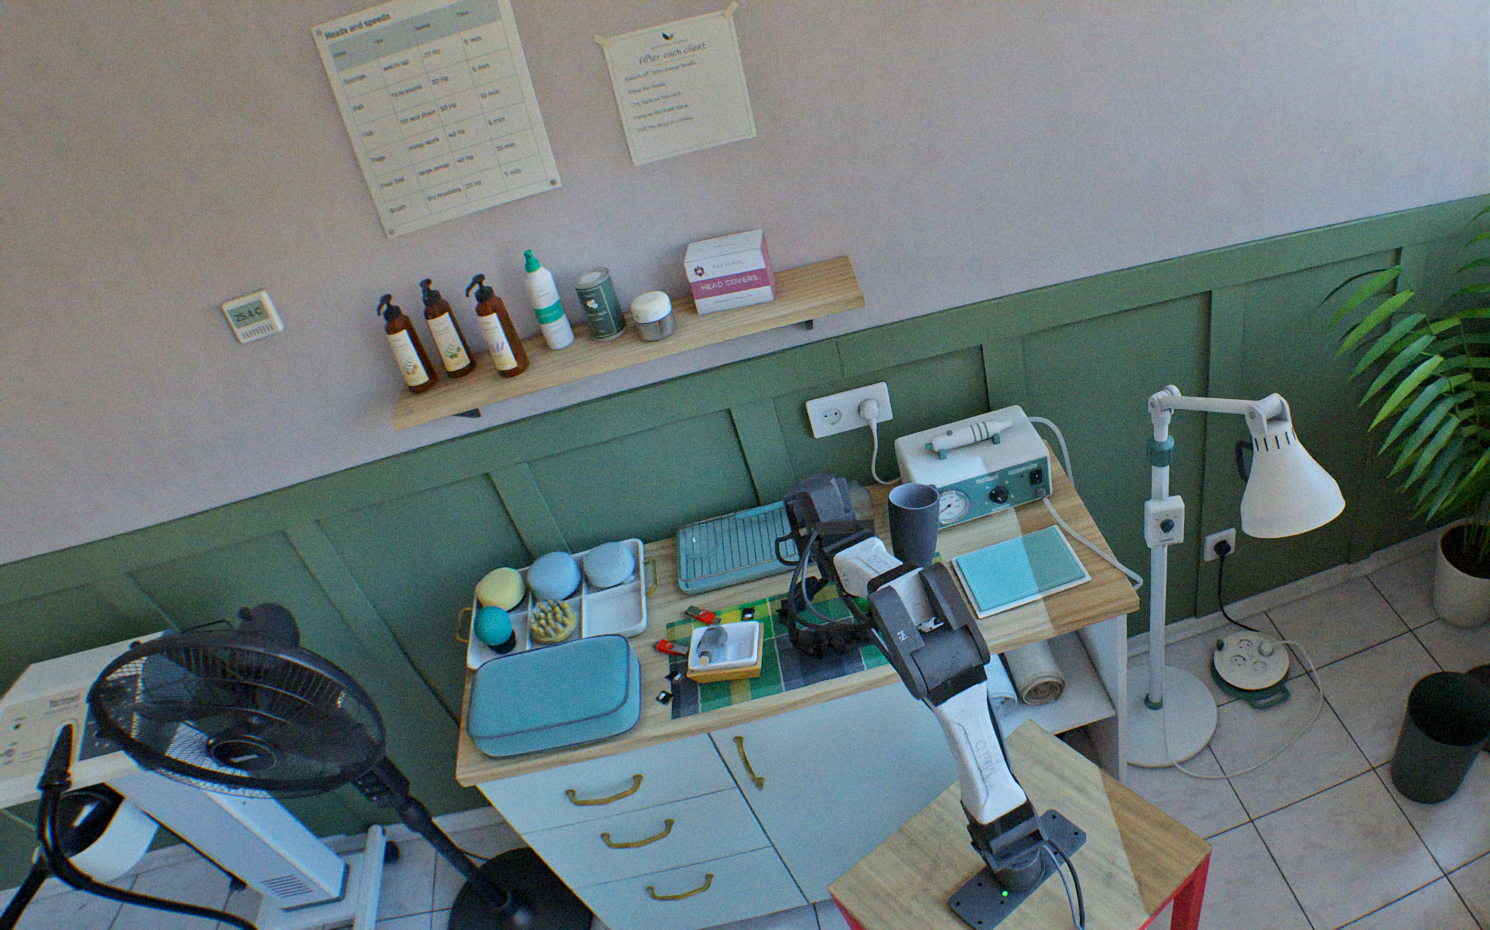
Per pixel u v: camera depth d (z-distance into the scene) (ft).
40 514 4.276
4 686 5.053
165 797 4.777
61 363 3.901
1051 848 3.890
